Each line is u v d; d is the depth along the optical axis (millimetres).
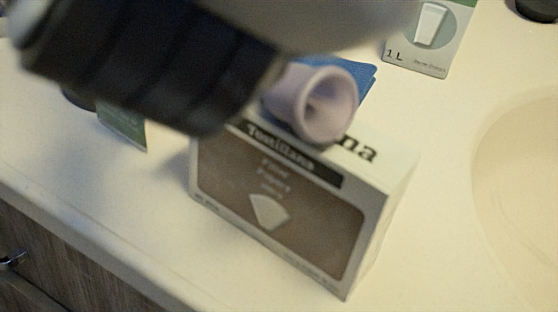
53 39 135
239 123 347
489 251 436
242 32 150
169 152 466
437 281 409
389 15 113
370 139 332
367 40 120
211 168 393
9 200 439
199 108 159
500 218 669
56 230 422
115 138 469
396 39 579
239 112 162
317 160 323
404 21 116
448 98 571
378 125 526
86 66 143
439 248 431
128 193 430
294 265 400
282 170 346
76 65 143
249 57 153
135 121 439
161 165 455
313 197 343
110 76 146
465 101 571
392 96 561
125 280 406
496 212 669
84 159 448
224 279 387
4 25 536
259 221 394
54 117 478
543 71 631
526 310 401
